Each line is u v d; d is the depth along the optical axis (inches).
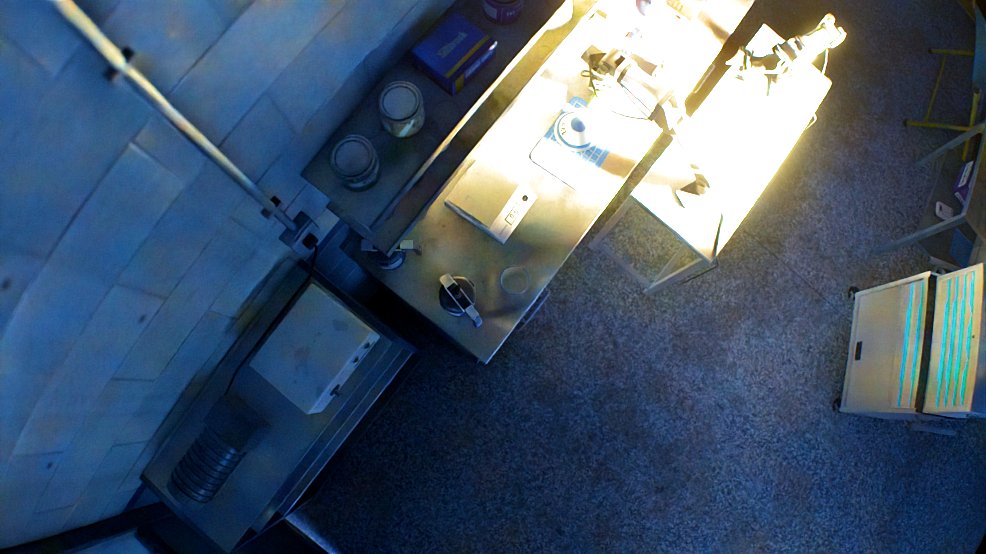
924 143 125.71
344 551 111.69
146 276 44.20
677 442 115.24
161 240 43.13
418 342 117.92
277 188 54.82
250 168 48.25
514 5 55.88
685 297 119.53
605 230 105.64
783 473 114.17
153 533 70.95
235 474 67.06
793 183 123.41
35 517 46.83
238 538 65.89
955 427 115.09
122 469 61.20
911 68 128.97
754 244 121.28
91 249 35.92
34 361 36.18
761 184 86.68
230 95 39.37
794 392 116.70
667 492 113.75
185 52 32.49
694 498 113.54
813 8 130.61
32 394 37.81
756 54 90.04
